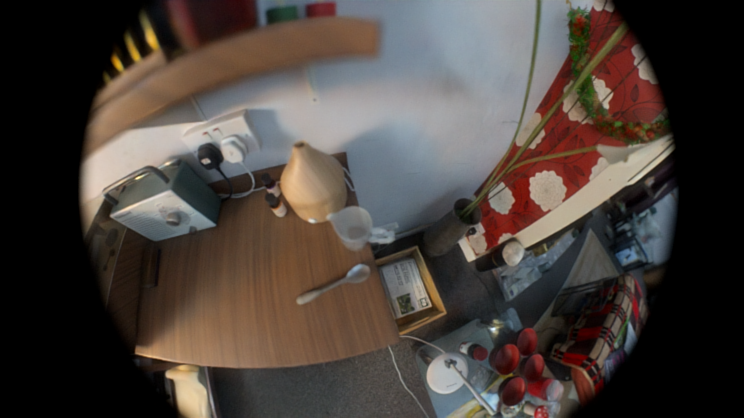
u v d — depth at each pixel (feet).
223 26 0.437
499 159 2.299
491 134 1.734
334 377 2.074
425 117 1.309
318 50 0.228
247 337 0.645
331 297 0.853
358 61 0.831
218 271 0.830
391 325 0.785
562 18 0.637
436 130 1.463
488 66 1.015
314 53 0.230
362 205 2.155
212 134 0.747
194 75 0.168
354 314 0.810
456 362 1.343
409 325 2.399
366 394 1.920
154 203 0.584
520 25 0.734
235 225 1.034
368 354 2.388
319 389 1.898
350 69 0.858
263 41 0.184
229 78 0.203
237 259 0.901
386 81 0.980
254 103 0.814
